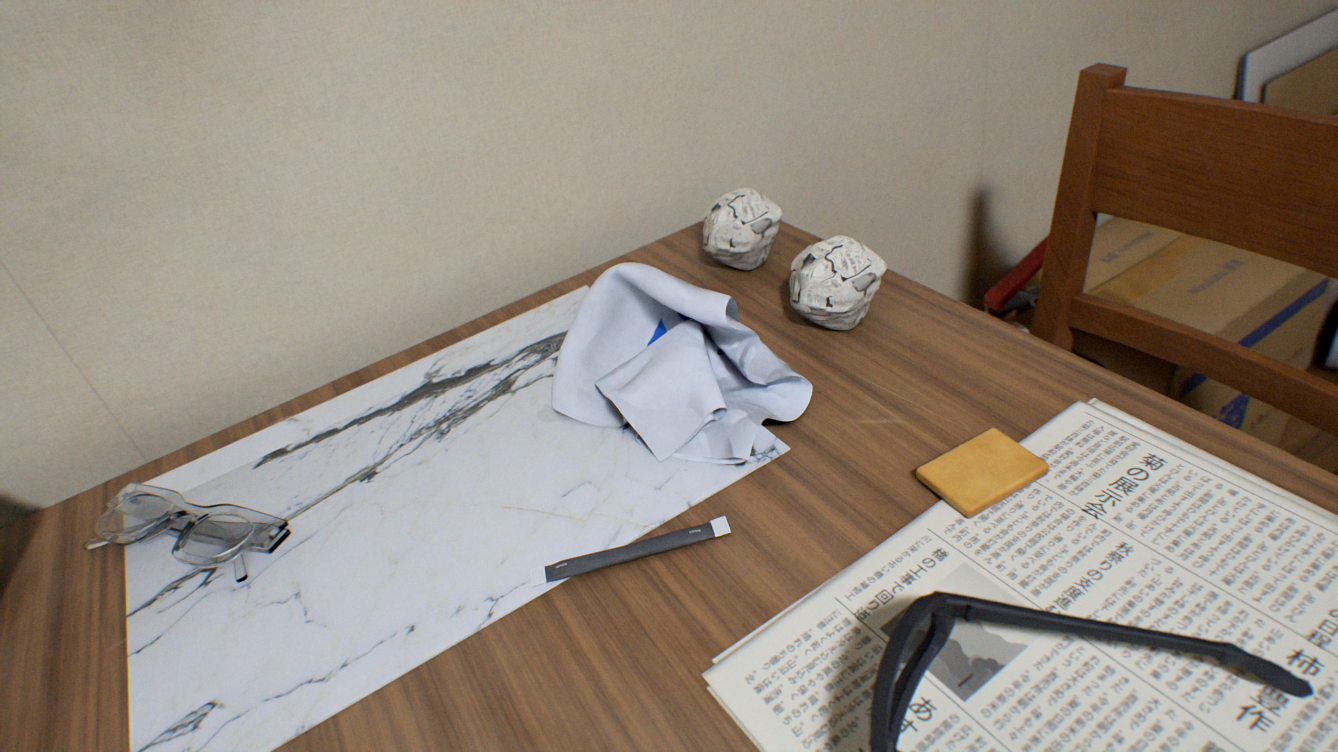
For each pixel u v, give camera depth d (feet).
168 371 2.019
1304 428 4.470
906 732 1.120
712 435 1.641
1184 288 3.311
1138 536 1.311
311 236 2.058
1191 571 1.243
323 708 1.322
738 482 1.581
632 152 2.428
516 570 1.491
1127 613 1.205
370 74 1.971
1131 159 2.264
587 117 2.307
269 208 1.981
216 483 1.868
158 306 1.946
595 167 2.386
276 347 2.130
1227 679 1.101
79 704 1.425
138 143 1.790
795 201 2.839
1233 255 3.434
